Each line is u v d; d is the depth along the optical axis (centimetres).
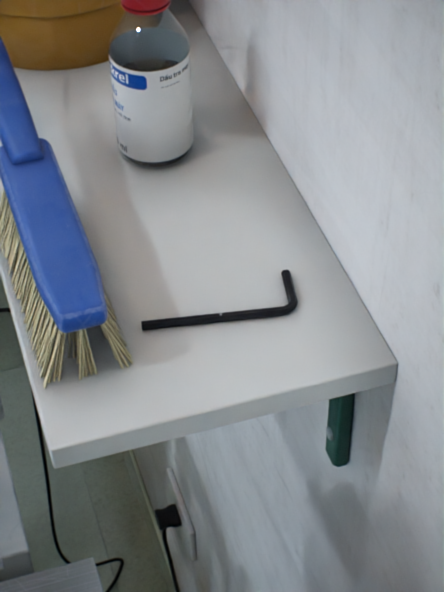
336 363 68.8
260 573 124.8
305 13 70.7
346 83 66.7
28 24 88.1
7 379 242.6
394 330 68.3
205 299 72.8
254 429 111.4
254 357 69.2
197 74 90.1
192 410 66.5
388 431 73.5
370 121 64.5
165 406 66.7
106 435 65.3
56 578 119.5
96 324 64.6
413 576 75.2
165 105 78.0
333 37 67.0
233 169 81.8
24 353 69.9
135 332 70.9
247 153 83.1
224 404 66.7
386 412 73.0
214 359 69.2
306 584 105.1
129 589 207.1
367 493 80.8
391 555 78.7
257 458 113.0
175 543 188.3
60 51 89.7
